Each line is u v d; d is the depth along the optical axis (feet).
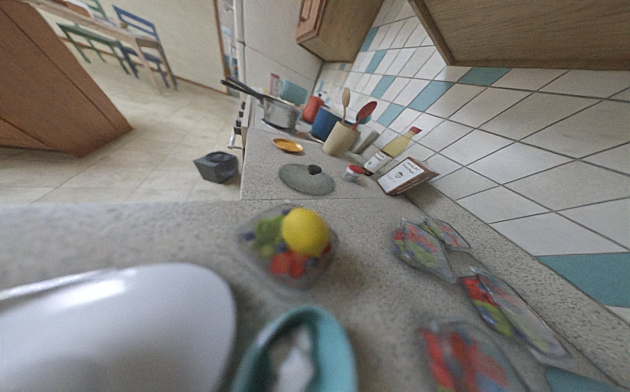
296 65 3.716
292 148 1.442
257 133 1.419
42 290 0.290
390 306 0.569
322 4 1.998
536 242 0.923
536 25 0.738
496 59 1.066
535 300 0.902
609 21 0.600
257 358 0.305
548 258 0.885
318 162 1.447
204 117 6.580
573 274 0.815
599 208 0.756
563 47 0.776
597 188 0.761
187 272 0.356
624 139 0.707
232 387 0.300
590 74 0.780
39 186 2.311
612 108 0.731
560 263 0.850
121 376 0.192
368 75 2.310
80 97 2.896
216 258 0.468
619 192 0.715
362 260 0.694
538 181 0.919
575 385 0.541
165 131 4.672
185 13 7.302
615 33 0.626
